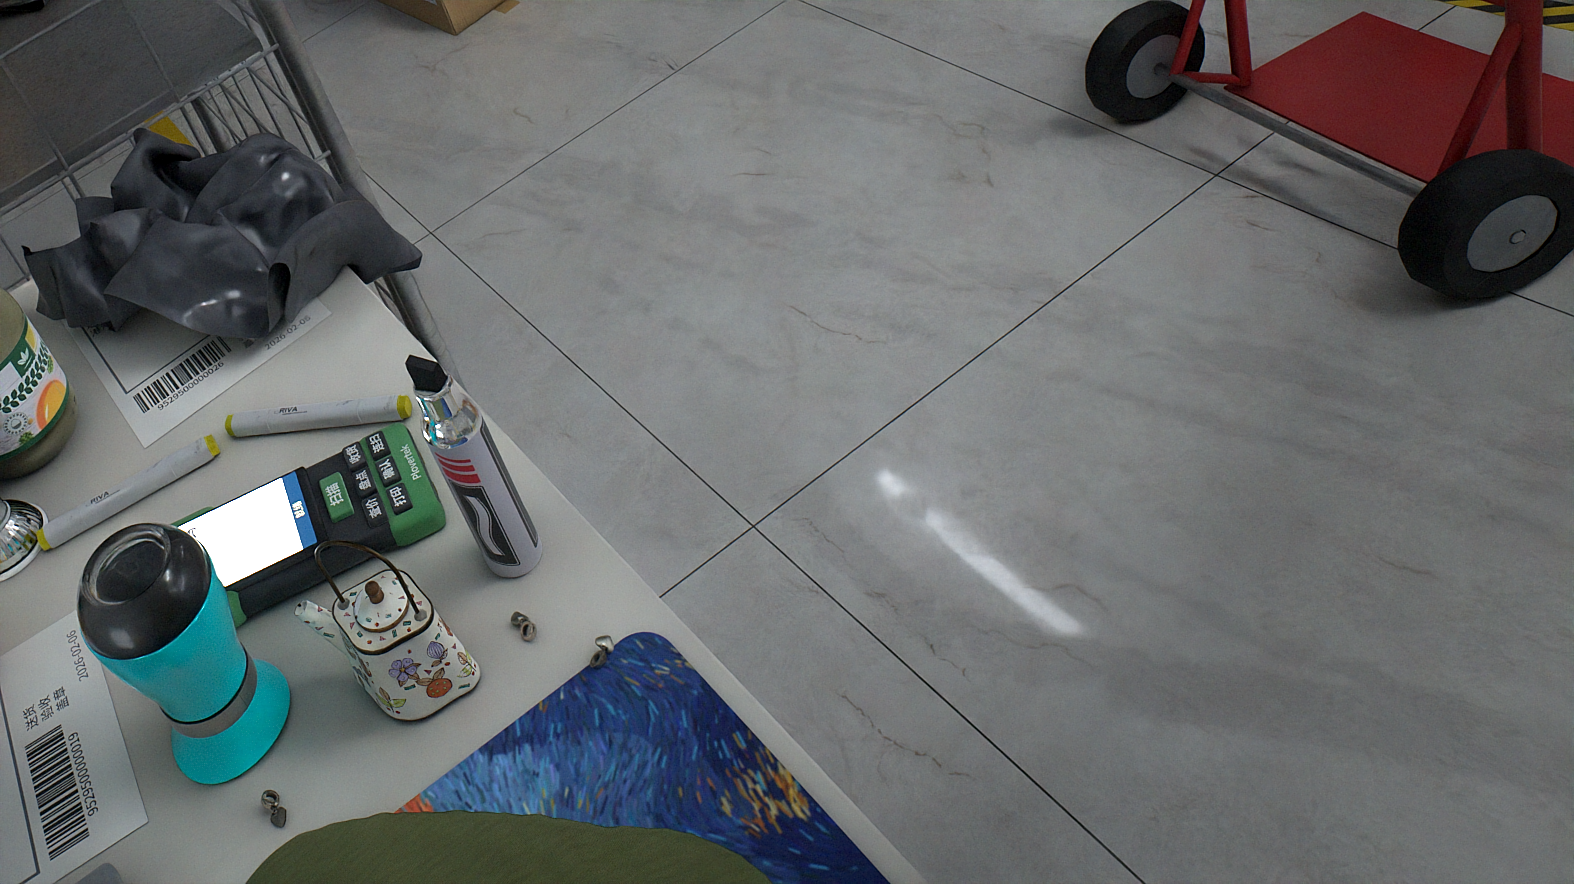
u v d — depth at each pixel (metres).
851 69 2.356
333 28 3.133
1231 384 1.643
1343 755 1.331
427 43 2.930
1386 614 1.407
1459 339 1.601
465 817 0.626
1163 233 1.851
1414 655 1.377
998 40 2.279
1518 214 1.572
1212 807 1.326
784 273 2.041
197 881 0.654
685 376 1.954
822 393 1.846
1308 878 1.275
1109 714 1.409
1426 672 1.365
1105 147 2.009
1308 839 1.293
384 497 0.776
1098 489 1.598
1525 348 1.575
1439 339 1.608
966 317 1.859
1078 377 1.724
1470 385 1.558
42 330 1.056
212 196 1.051
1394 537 1.458
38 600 0.835
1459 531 1.449
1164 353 1.707
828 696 1.522
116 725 0.742
